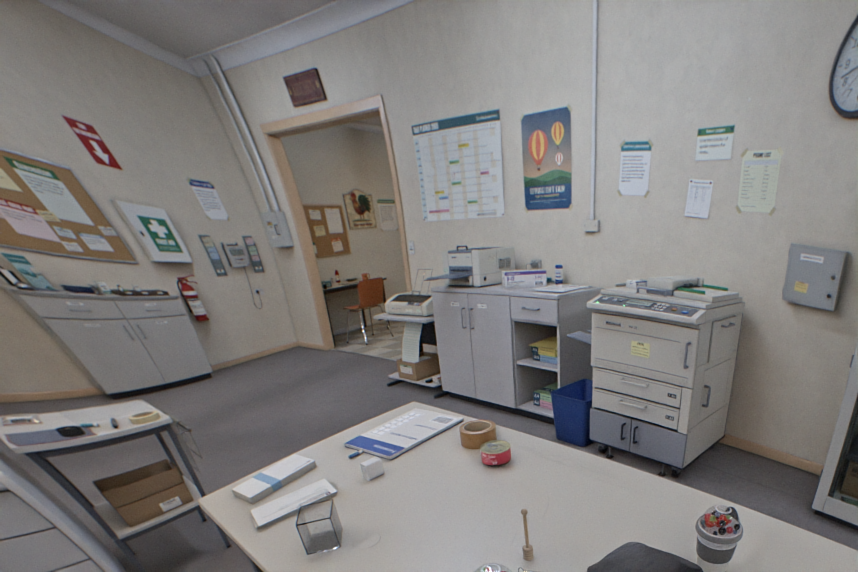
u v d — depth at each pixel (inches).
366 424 57.24
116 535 66.62
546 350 118.33
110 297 150.52
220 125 167.42
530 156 105.22
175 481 72.26
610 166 96.82
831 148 73.41
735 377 111.18
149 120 155.68
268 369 190.22
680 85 80.59
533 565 35.81
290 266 192.91
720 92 77.82
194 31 138.29
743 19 71.76
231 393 164.58
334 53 121.37
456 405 140.73
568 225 111.66
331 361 192.36
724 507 42.81
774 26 70.18
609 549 37.53
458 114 109.20
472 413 135.28
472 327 122.66
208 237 173.68
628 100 86.77
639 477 46.58
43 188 145.15
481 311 117.80
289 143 183.96
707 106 80.05
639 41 80.69
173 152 160.90
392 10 105.64
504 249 117.02
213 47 144.93
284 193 167.76
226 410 148.54
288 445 121.41
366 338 226.16
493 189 116.26
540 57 91.59
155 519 71.06
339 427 129.89
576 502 42.73
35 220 145.57
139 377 163.26
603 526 39.93
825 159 74.69
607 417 106.35
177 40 146.07
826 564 36.77
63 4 142.12
